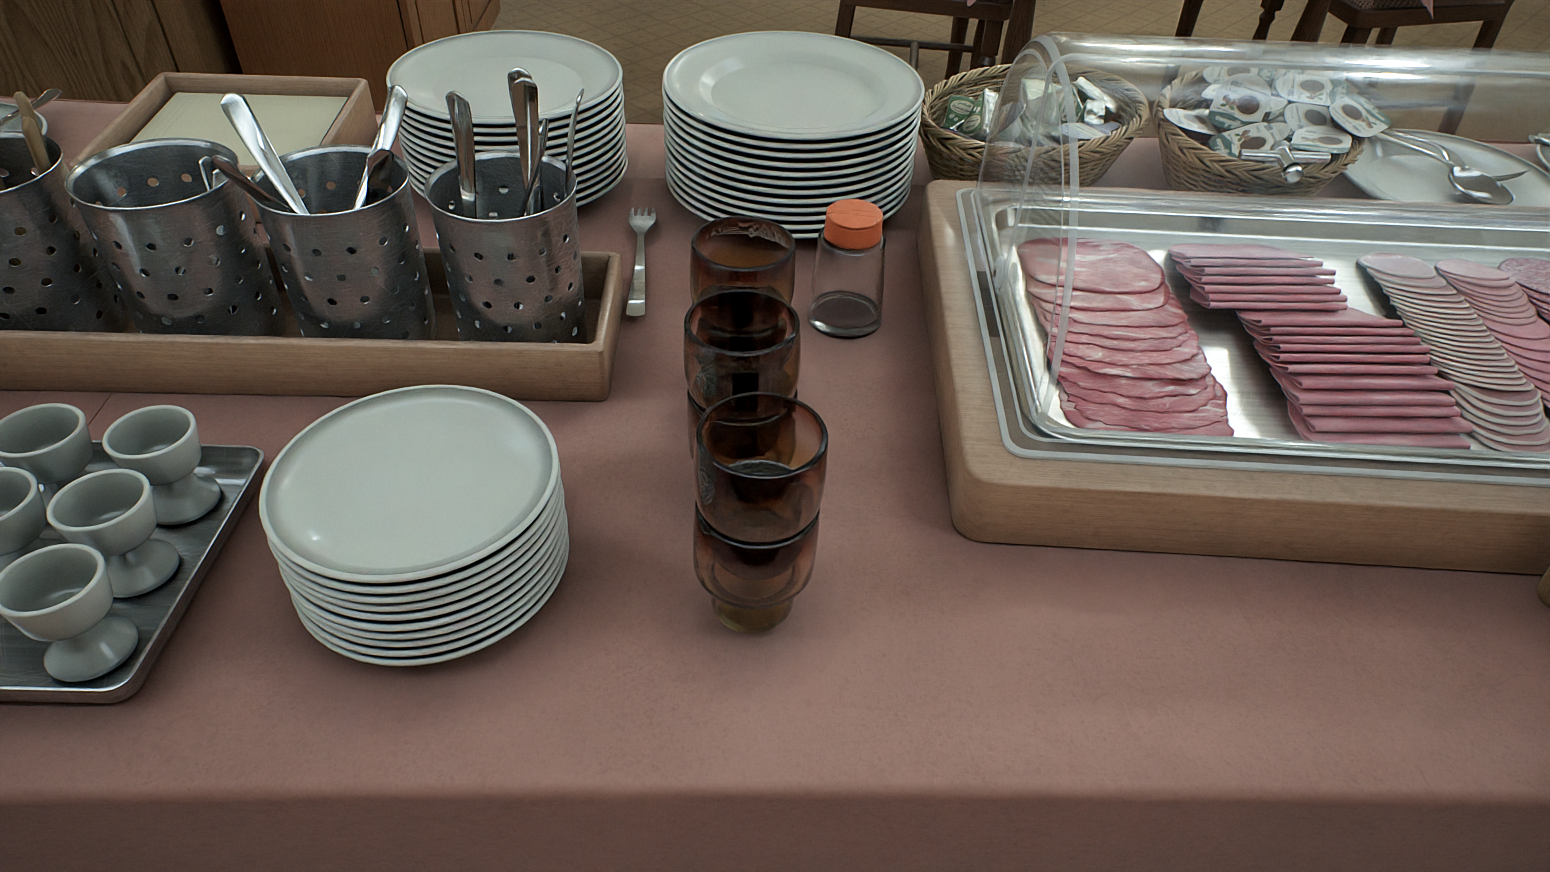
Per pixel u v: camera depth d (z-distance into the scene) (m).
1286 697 0.592
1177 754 0.561
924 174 1.064
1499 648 0.626
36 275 0.720
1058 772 0.549
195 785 0.526
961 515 0.668
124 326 0.794
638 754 0.547
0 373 0.736
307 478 0.583
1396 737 0.575
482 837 0.559
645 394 0.774
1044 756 0.556
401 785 0.530
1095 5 3.728
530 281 0.755
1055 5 3.713
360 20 2.309
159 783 0.526
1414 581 0.664
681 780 0.537
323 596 0.538
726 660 0.594
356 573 0.523
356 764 0.537
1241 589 0.651
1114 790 0.545
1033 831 0.567
